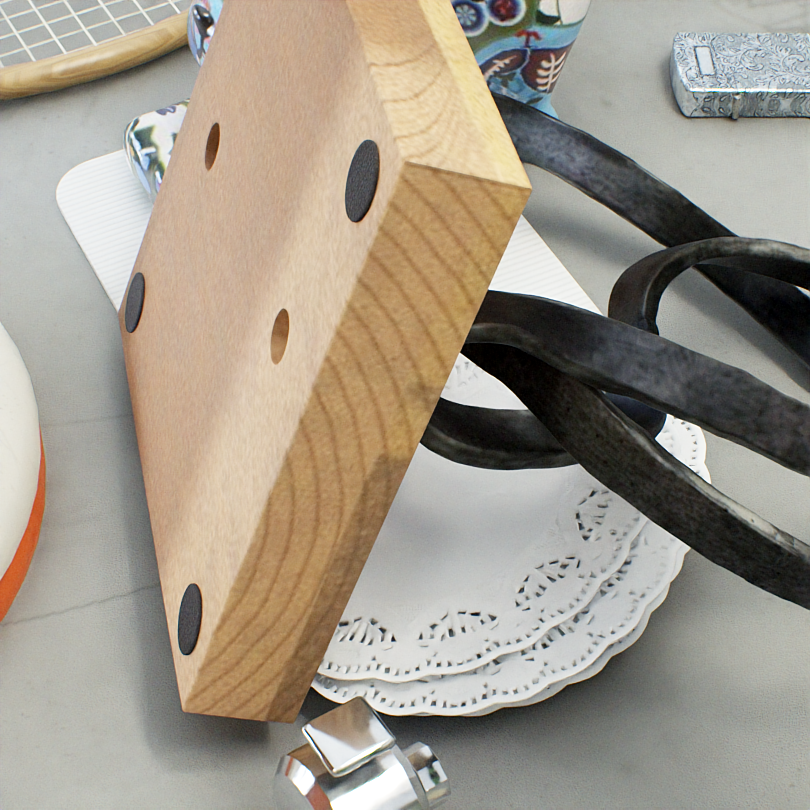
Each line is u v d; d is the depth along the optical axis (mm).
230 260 663
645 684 695
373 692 667
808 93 898
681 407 636
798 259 768
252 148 659
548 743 678
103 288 824
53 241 843
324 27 610
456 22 612
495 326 612
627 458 632
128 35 913
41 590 718
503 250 559
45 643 702
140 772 667
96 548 731
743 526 626
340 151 581
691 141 894
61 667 695
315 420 582
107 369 792
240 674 638
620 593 674
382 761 601
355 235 560
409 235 549
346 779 596
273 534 605
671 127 900
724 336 811
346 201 566
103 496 748
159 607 714
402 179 538
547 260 836
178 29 921
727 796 664
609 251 844
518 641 670
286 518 602
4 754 670
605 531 687
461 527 703
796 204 867
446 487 718
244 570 611
